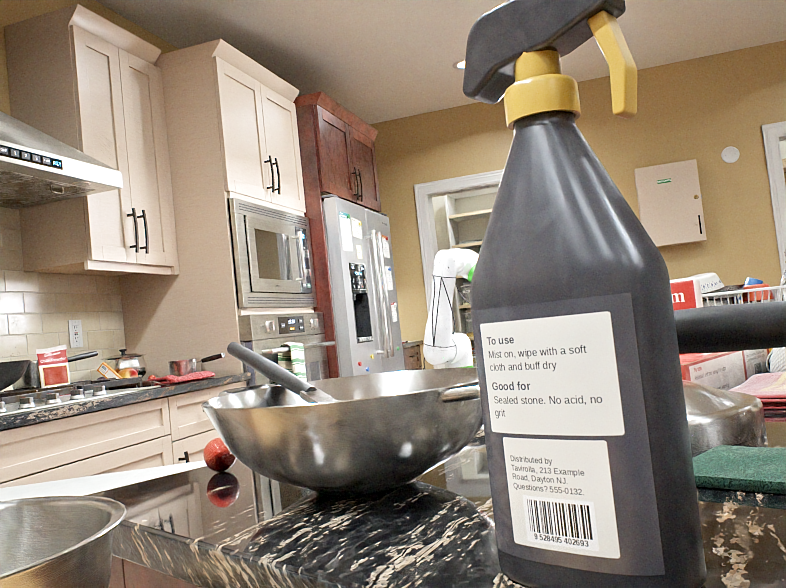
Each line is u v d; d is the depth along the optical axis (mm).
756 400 612
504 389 316
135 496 608
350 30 3864
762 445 547
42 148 2206
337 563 374
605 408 284
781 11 4231
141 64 2986
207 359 2889
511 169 321
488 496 481
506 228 318
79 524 392
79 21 2652
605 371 284
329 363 3691
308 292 3590
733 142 4825
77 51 2622
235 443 494
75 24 2645
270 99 3498
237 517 497
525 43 320
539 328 301
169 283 3092
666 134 4962
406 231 5559
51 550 399
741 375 892
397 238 5581
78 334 2890
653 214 4812
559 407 296
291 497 541
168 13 3445
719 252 4843
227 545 430
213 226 3026
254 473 657
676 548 278
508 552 320
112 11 3355
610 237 289
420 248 5520
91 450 2080
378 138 5645
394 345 4380
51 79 2640
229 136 3068
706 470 454
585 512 290
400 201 5578
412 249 5541
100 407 2101
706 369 808
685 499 285
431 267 5476
